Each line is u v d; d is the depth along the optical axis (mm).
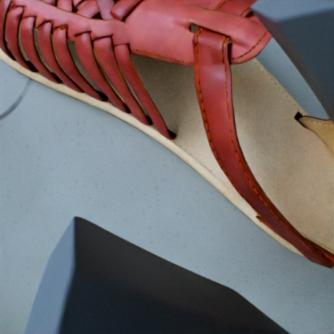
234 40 82
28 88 137
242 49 83
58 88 132
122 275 51
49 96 138
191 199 144
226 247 144
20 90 136
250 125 142
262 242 147
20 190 132
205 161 137
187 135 137
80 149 138
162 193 142
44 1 102
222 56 85
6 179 132
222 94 86
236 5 87
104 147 140
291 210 141
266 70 146
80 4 101
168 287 60
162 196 142
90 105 141
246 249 145
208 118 91
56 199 135
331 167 147
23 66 125
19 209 132
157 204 141
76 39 102
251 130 142
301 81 159
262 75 146
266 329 70
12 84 136
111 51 101
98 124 141
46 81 130
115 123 142
